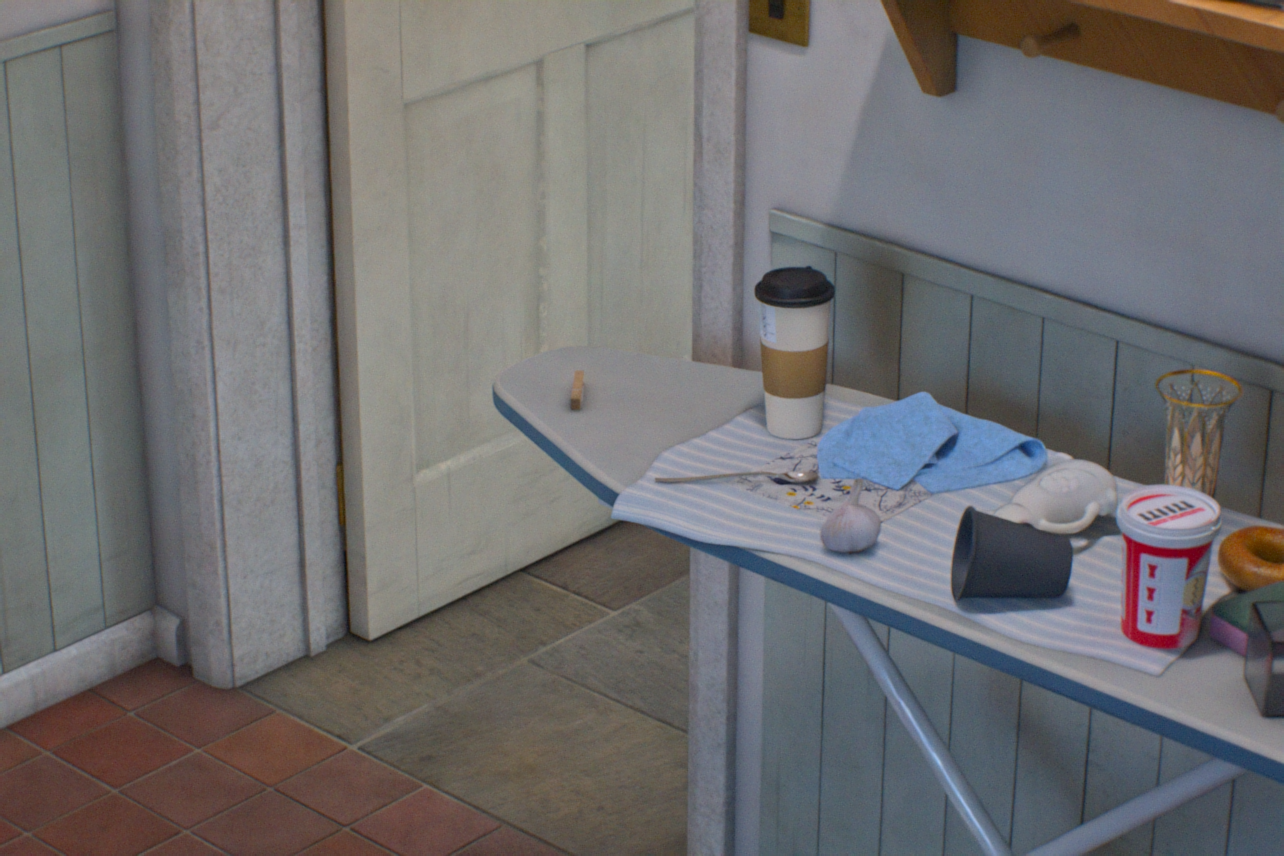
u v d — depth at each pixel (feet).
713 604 12.255
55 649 14.699
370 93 14.199
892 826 12.021
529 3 14.835
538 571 16.028
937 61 10.553
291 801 13.925
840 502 10.058
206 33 13.560
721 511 10.003
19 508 14.272
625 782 14.079
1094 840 9.783
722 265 11.639
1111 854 11.269
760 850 12.598
